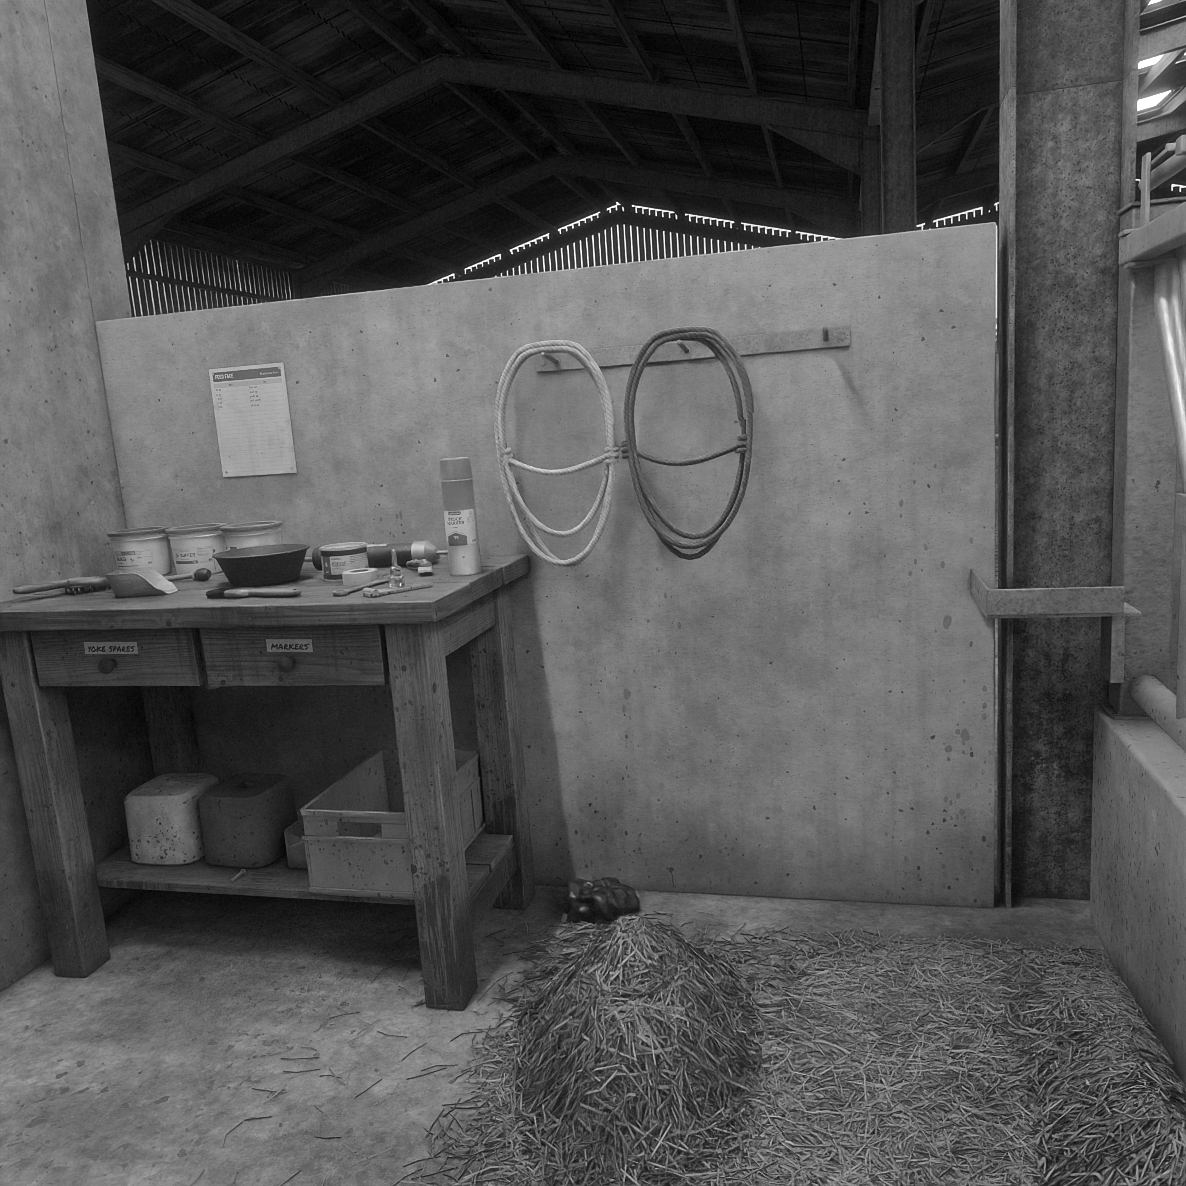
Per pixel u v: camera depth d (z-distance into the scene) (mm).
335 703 2553
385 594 1884
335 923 2391
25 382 2293
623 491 2265
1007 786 2187
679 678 2318
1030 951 2035
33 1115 1769
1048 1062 1684
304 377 2402
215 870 2268
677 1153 1553
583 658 2366
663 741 2357
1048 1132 1529
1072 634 2151
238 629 1951
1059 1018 1752
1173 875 1590
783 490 2178
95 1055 1933
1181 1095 1449
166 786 2373
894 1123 1590
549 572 2345
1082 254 2009
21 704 2114
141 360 2500
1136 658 1944
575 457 2277
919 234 2016
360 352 2355
